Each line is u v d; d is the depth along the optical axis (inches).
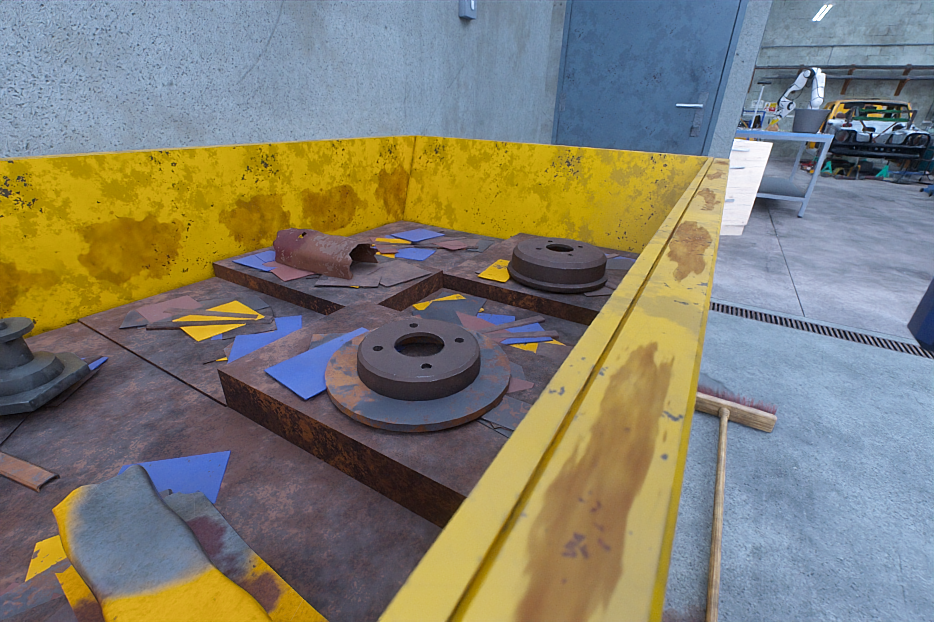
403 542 16.52
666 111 92.14
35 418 22.36
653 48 89.16
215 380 25.57
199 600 11.53
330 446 19.28
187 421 22.58
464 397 19.73
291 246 38.28
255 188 41.97
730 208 150.27
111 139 33.35
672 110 91.51
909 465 53.36
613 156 48.75
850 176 343.30
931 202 240.47
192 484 18.59
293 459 20.19
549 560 3.94
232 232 41.05
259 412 21.74
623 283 10.53
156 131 35.86
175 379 25.92
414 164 61.75
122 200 32.68
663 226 16.08
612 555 4.04
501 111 87.28
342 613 14.12
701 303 9.56
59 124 30.50
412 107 63.30
